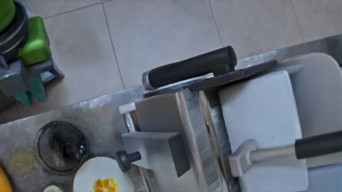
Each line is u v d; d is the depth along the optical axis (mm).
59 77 1421
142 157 489
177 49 1549
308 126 515
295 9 1718
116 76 1481
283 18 1694
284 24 1694
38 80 333
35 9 1401
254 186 423
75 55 1441
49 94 1408
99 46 1467
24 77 269
